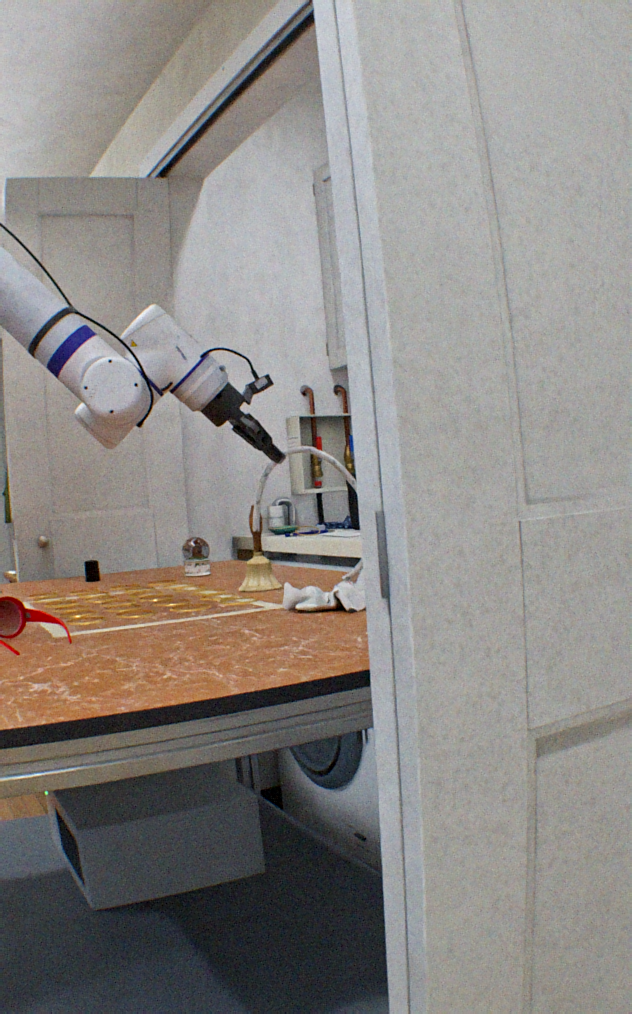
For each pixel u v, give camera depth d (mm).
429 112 581
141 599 1564
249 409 2614
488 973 593
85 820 1558
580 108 661
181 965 1296
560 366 636
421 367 571
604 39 681
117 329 2311
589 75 669
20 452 2187
